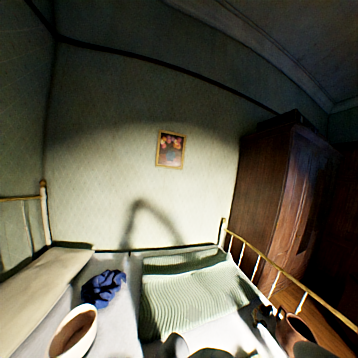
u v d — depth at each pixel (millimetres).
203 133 1133
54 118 742
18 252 573
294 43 1054
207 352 170
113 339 382
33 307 371
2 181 491
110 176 937
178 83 990
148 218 1086
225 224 1384
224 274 835
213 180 1243
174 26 887
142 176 1017
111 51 773
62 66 693
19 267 576
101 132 869
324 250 1239
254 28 1000
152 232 1118
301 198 869
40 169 740
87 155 861
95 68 772
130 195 1008
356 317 734
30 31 538
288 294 1119
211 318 514
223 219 1292
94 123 842
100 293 535
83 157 853
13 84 491
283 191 784
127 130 927
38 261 557
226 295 657
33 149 660
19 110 530
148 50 867
